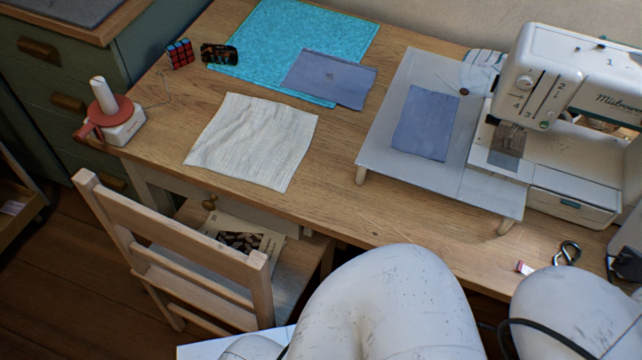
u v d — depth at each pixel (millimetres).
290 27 1201
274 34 1180
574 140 938
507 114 817
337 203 903
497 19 1141
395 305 315
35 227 1635
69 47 1035
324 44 1170
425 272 330
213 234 1178
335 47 1166
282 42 1164
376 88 1096
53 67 1125
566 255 860
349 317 342
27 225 1666
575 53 735
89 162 1485
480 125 945
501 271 841
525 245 875
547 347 308
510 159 903
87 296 1532
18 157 1643
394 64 1150
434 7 1178
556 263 848
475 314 1581
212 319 1514
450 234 879
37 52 1054
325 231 884
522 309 337
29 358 1411
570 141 935
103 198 826
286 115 1024
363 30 1213
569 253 872
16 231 1521
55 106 1277
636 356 284
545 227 902
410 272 329
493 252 862
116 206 827
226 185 911
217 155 950
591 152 922
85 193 827
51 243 1632
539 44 747
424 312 306
